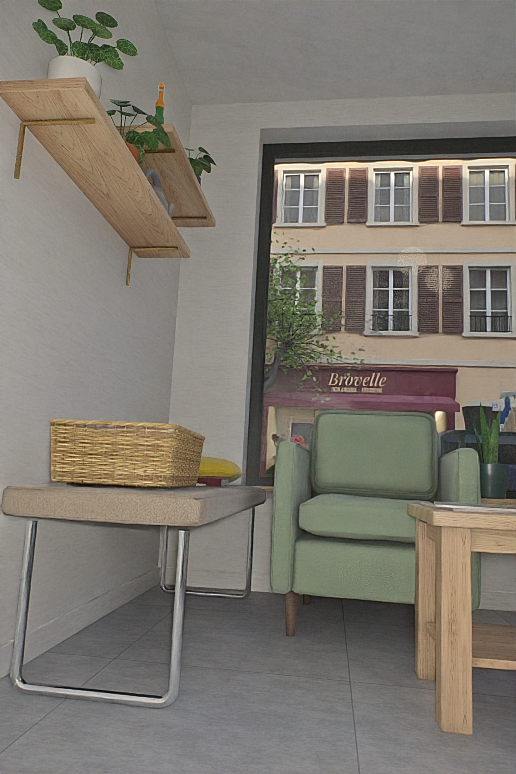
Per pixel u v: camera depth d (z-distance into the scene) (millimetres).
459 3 2138
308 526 1705
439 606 1165
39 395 1426
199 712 1148
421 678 1405
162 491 1213
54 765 916
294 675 1392
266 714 1154
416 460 1998
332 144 2810
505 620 2089
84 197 1646
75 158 1453
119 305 1938
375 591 1663
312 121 2708
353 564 1687
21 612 1215
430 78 2539
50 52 1430
